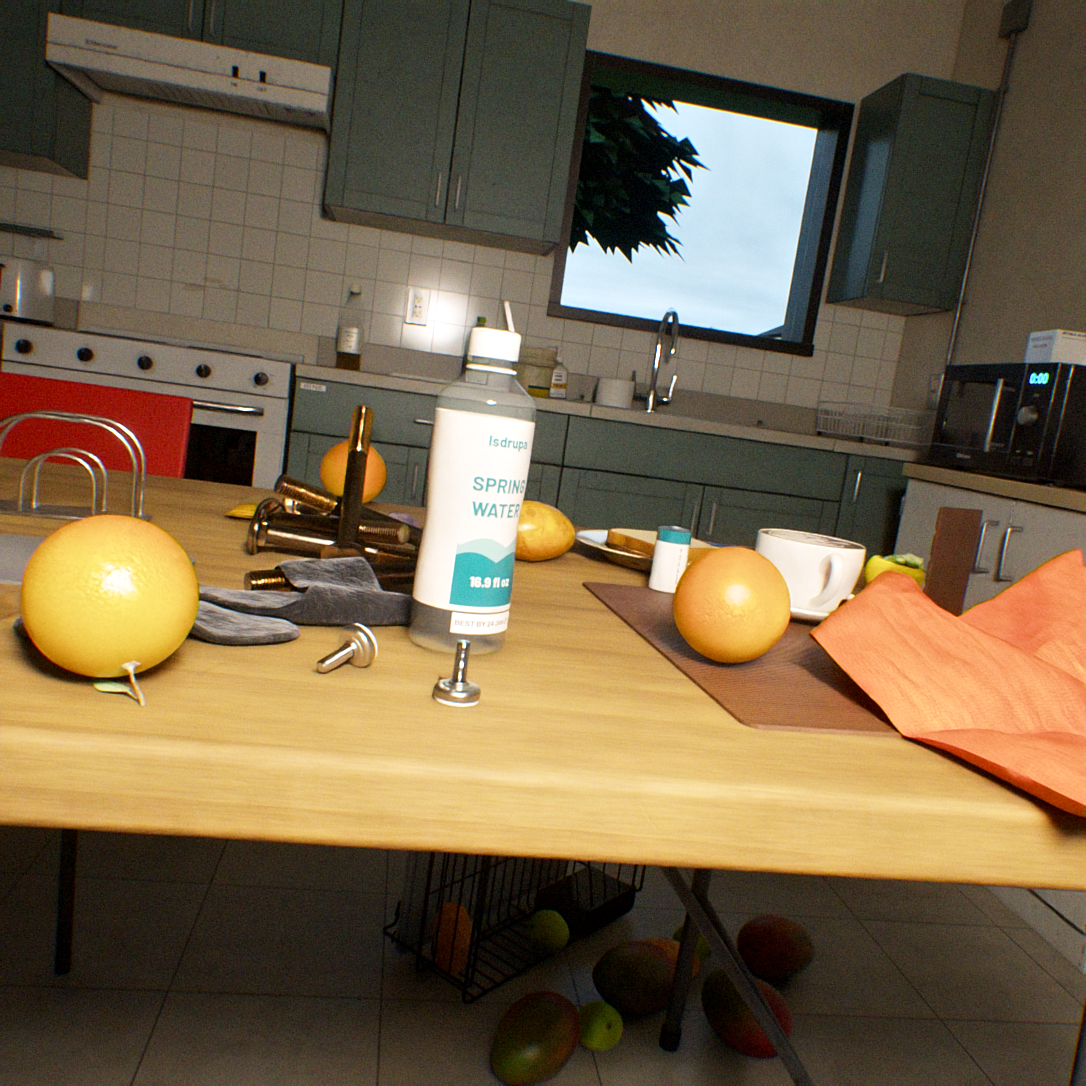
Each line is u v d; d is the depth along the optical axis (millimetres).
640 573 1031
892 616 677
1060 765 489
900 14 3466
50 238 3189
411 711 505
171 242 3244
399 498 2884
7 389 1701
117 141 3170
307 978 1482
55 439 1711
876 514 3112
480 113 3009
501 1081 1320
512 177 3055
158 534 476
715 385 3594
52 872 1671
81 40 2720
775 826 470
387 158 2992
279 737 446
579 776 454
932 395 3327
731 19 3385
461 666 528
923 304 3314
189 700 476
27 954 1445
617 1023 1395
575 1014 1348
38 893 1603
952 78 3528
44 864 1692
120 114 3158
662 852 464
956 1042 1552
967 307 3259
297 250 3305
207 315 3299
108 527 462
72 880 1392
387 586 794
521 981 1551
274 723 462
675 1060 1413
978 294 3204
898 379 3662
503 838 451
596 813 455
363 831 440
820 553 863
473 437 595
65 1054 1256
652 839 462
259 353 3306
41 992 1367
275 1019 1380
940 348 3396
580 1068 1368
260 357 3151
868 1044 1515
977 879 492
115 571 448
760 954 1612
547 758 467
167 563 467
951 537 880
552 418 2910
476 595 612
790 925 1651
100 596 444
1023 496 2092
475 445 596
